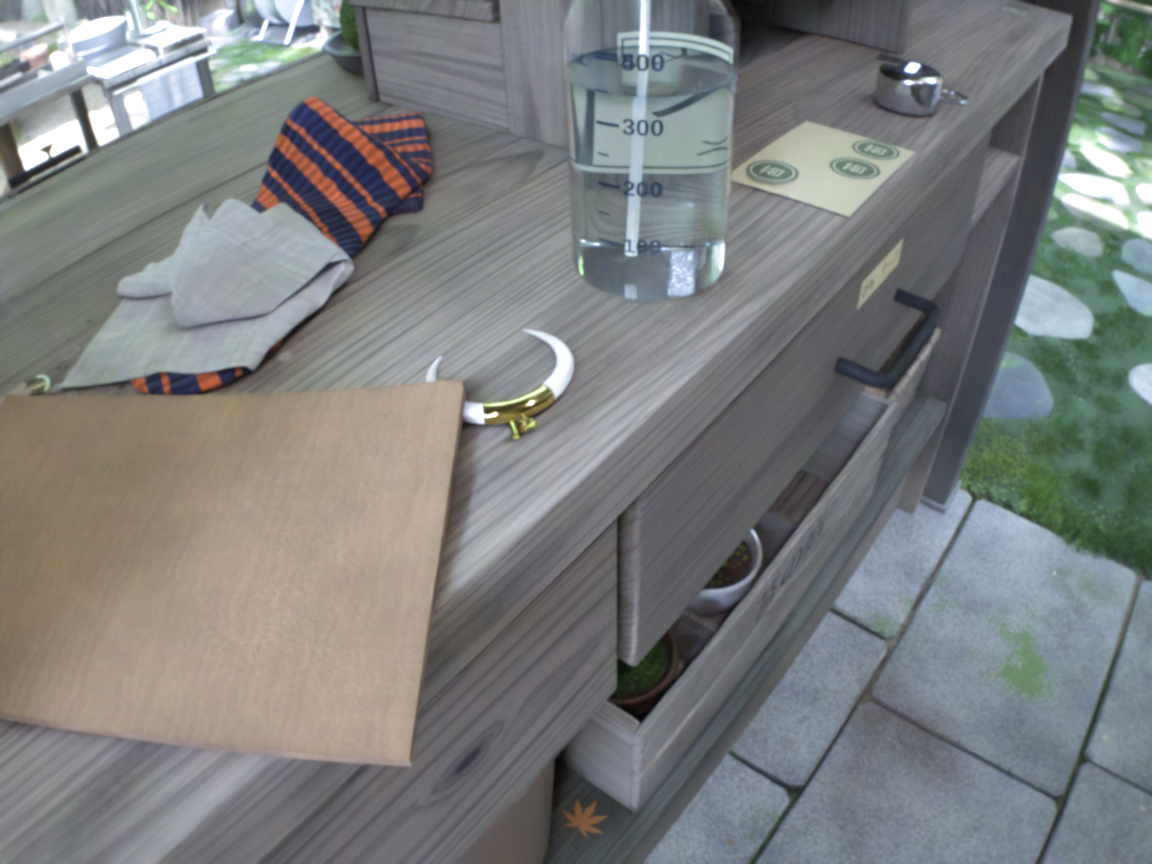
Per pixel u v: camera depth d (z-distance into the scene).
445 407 0.297
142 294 0.375
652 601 0.403
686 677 0.687
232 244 0.360
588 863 0.730
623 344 0.336
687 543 0.407
